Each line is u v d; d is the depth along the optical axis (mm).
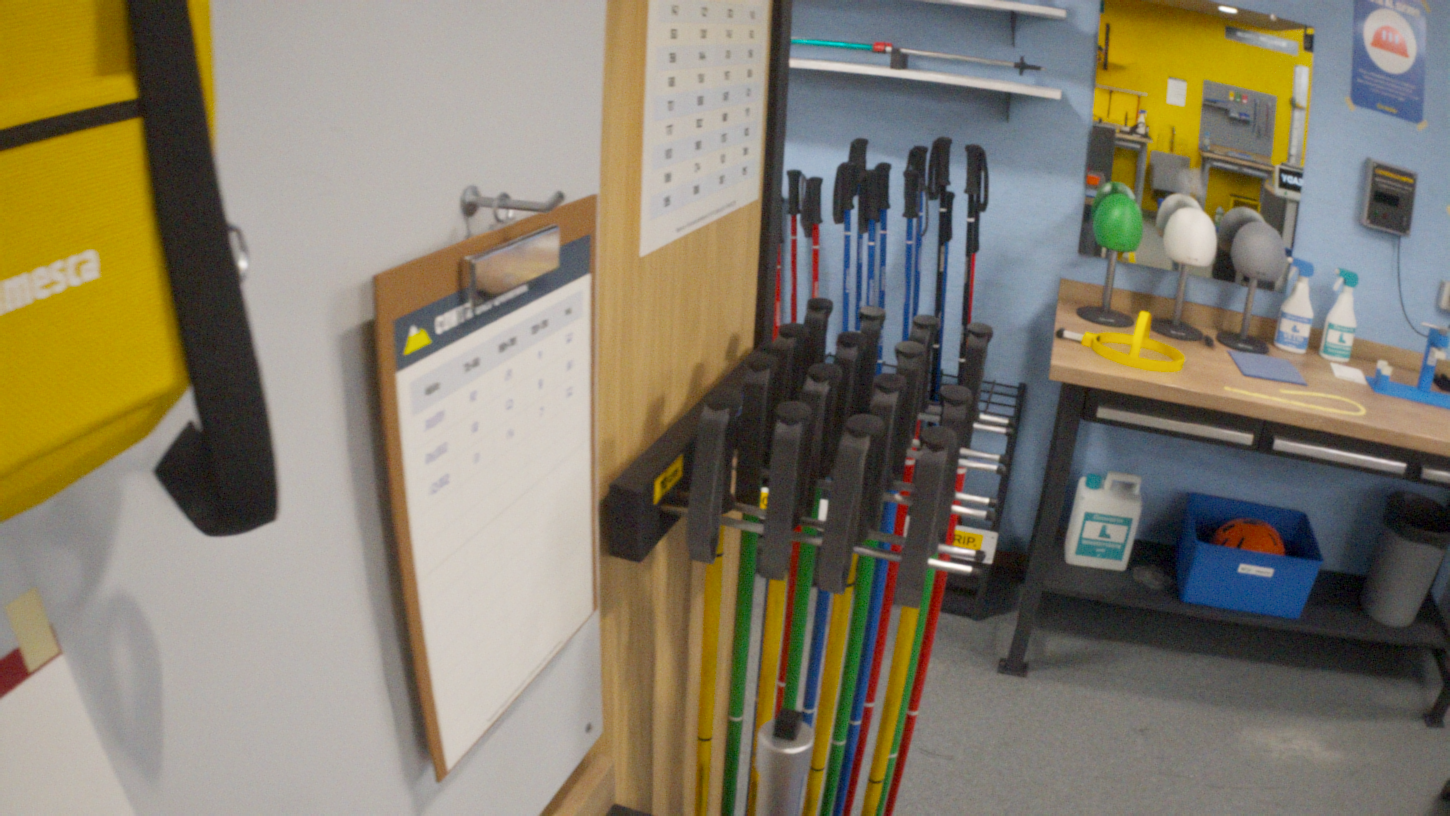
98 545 305
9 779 252
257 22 338
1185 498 2731
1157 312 2573
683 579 1066
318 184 400
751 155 989
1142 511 2797
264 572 404
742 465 872
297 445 417
